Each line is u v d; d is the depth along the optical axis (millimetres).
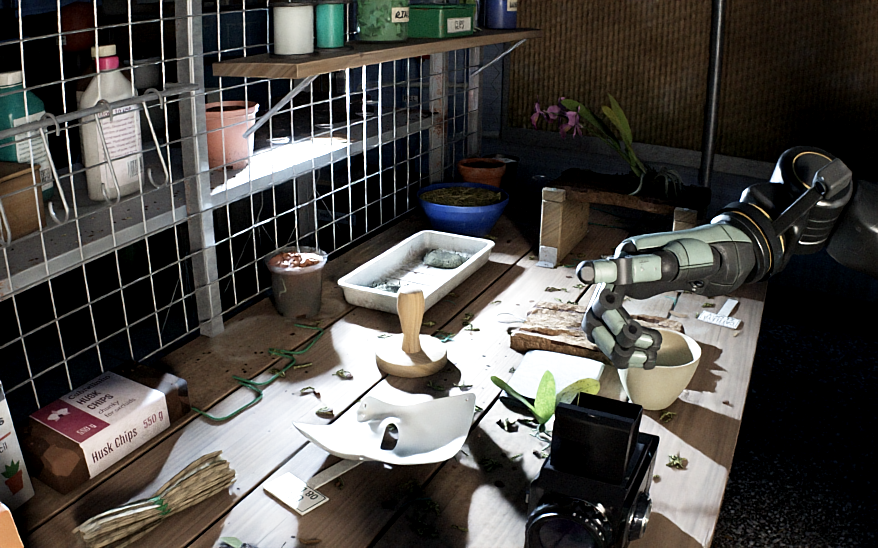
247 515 668
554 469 599
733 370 937
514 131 3369
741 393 882
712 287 549
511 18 1484
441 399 812
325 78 3706
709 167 2990
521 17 3181
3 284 746
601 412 575
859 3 2530
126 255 3337
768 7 2715
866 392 2493
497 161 1594
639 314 1045
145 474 716
